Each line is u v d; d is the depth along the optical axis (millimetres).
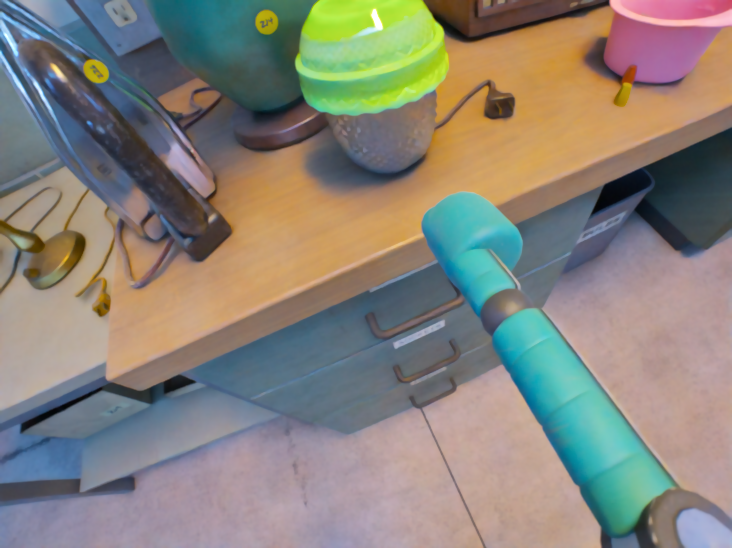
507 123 325
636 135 289
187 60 271
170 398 980
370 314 400
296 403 563
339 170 331
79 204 605
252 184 347
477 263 83
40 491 783
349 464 1001
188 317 276
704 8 304
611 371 985
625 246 1190
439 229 95
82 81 172
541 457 909
